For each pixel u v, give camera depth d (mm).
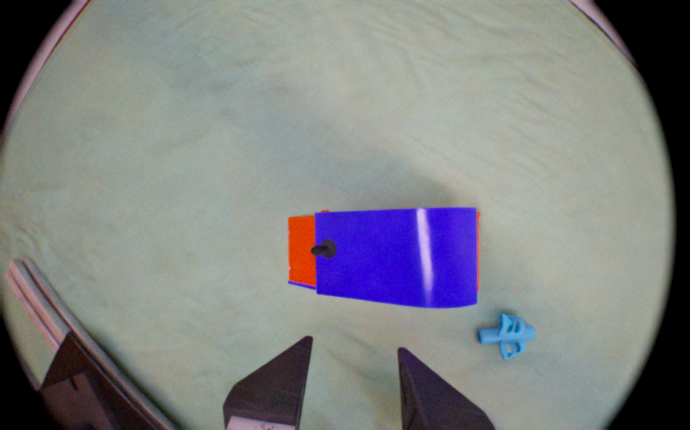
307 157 278
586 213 252
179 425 293
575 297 253
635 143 245
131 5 299
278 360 130
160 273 294
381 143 271
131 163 297
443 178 266
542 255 256
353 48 273
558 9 252
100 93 302
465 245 189
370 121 272
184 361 292
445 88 265
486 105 261
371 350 272
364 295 211
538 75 256
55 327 276
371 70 272
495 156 261
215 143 287
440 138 266
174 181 292
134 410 259
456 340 265
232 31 286
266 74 282
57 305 297
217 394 288
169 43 293
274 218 281
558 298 255
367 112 272
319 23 277
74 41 308
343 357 275
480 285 262
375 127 272
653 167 243
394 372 270
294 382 115
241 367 285
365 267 211
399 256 197
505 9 258
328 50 276
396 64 269
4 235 320
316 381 278
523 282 258
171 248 292
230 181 286
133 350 298
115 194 299
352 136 274
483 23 261
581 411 251
